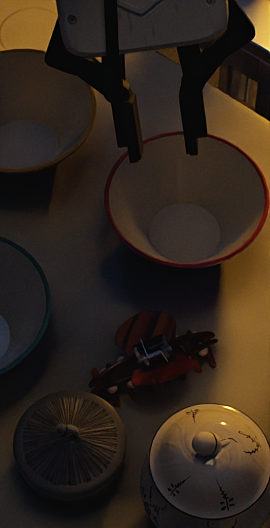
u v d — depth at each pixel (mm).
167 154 1002
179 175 1012
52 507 888
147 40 693
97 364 950
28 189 1041
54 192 1039
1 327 960
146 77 1108
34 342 890
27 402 933
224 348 958
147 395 936
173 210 1020
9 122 1071
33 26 1142
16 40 1132
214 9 685
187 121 723
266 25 1112
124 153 984
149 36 692
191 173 1011
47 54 722
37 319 916
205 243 1003
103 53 699
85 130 997
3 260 946
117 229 944
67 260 1002
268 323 970
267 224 1021
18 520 882
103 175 1049
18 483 898
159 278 993
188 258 995
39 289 924
